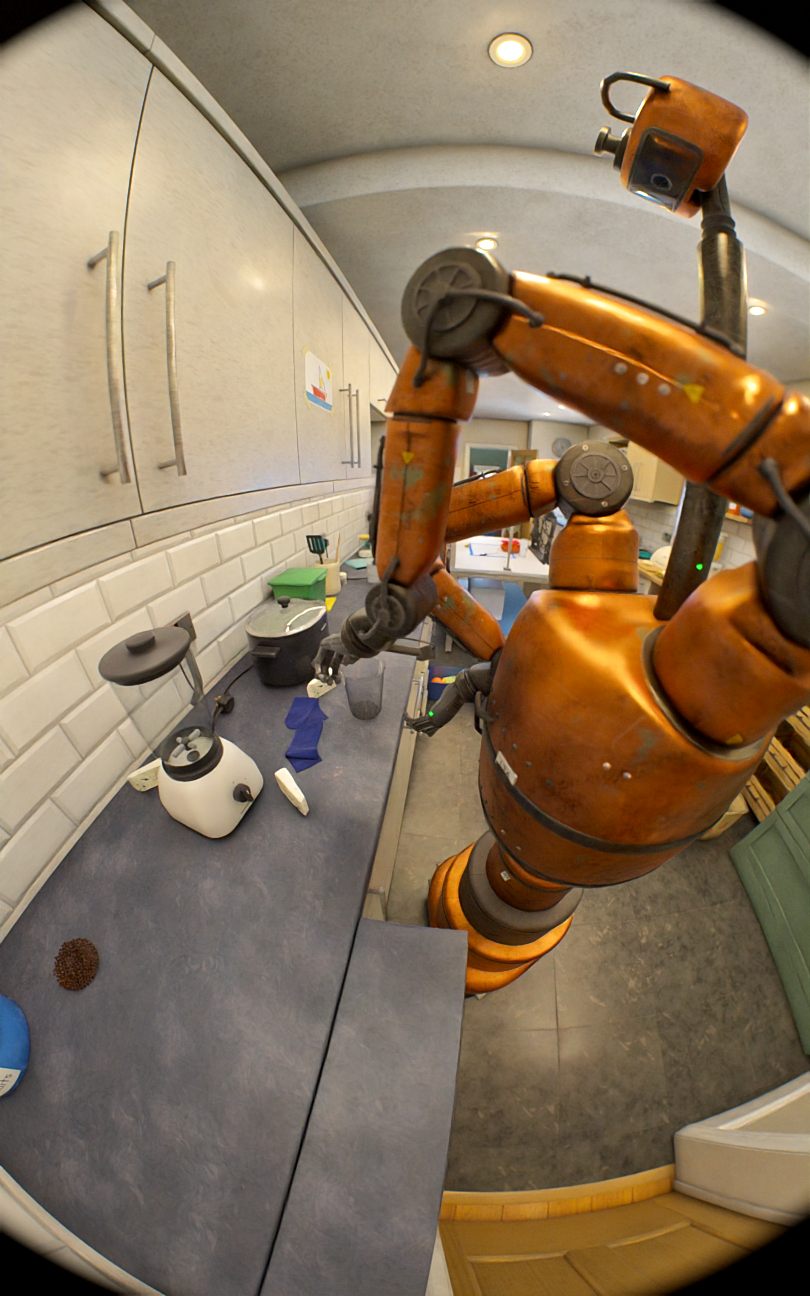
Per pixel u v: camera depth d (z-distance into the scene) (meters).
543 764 0.303
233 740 0.739
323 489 0.916
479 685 0.538
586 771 0.263
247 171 0.237
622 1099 0.328
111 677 0.345
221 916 0.381
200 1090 0.153
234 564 1.001
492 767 0.406
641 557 2.484
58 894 0.330
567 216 0.419
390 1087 0.190
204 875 0.439
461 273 0.151
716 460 0.127
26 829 0.334
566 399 0.179
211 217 0.241
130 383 0.260
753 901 0.750
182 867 0.444
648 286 0.728
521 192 0.371
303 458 0.759
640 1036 0.497
